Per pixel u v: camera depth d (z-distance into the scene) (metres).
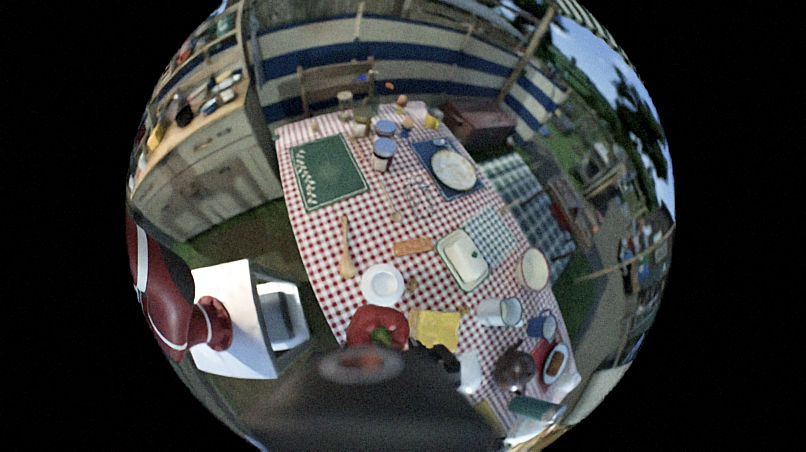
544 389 0.368
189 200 0.658
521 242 0.644
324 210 0.538
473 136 1.637
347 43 0.887
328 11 0.675
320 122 0.694
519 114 2.032
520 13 1.810
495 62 1.471
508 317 0.438
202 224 0.870
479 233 0.613
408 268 0.517
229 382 0.535
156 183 0.364
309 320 0.969
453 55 1.303
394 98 1.577
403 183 0.640
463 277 0.519
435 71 1.442
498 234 0.630
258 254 1.056
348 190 0.578
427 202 0.627
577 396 0.745
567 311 1.335
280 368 0.397
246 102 0.593
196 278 0.380
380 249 0.524
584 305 1.409
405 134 0.734
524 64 1.465
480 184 0.715
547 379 0.385
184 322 0.133
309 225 0.508
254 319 0.406
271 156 1.033
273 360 0.381
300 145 0.617
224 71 0.551
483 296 0.522
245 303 0.418
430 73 1.450
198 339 0.209
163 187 0.431
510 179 1.909
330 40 0.805
